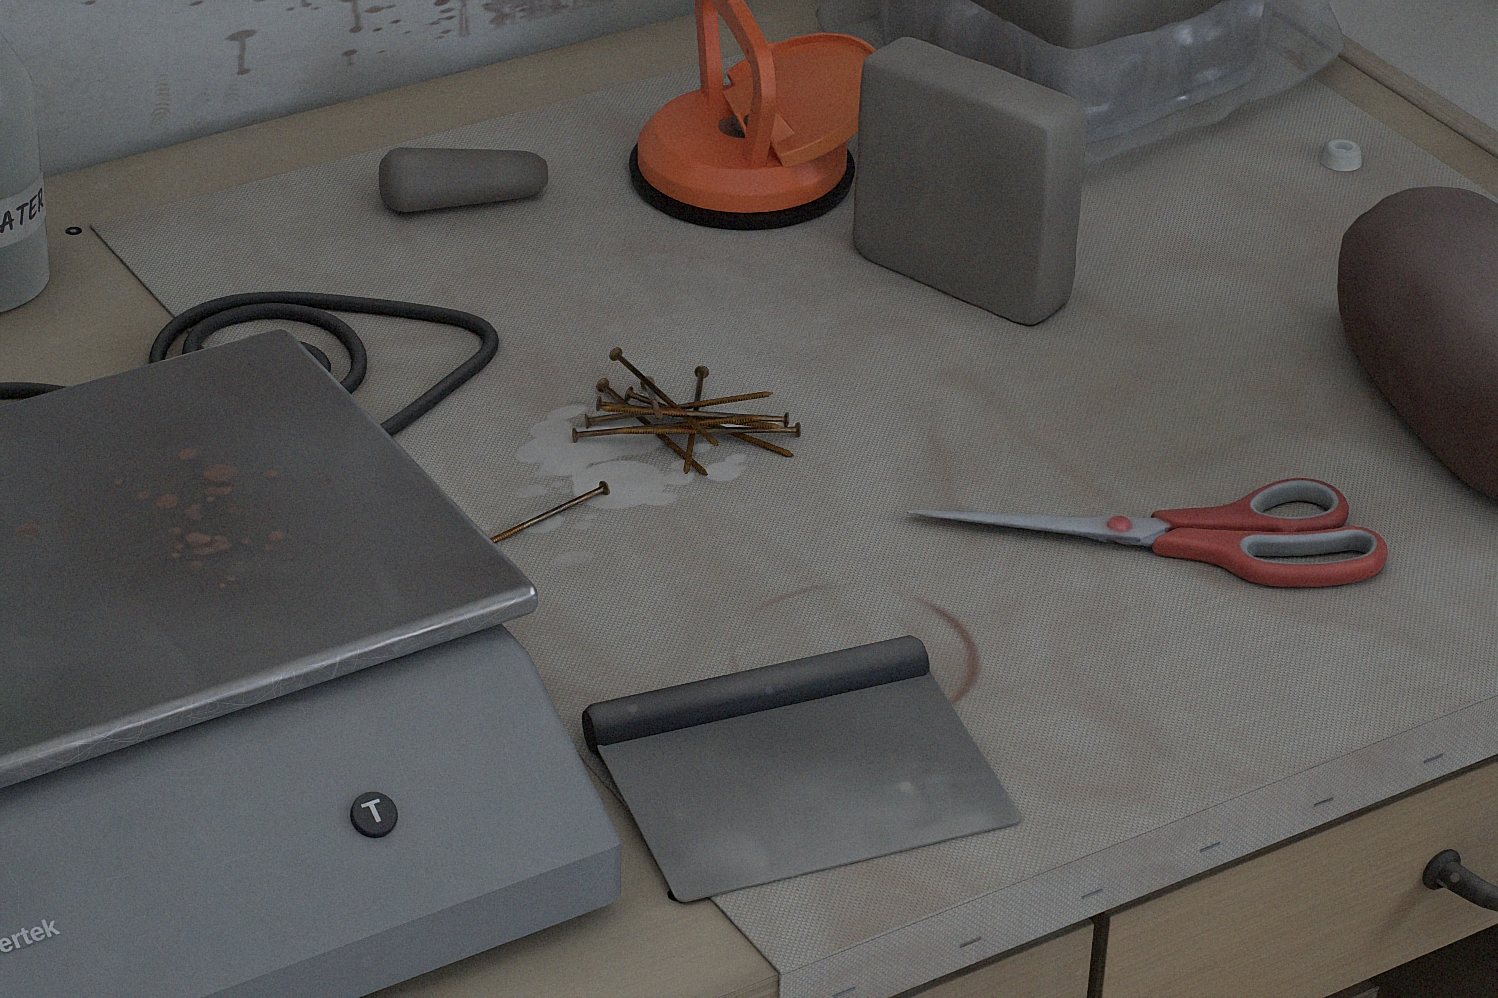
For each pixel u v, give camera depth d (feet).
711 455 5.760
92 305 6.091
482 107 6.681
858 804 5.041
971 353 6.024
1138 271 6.251
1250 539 5.544
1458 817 5.538
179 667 4.716
